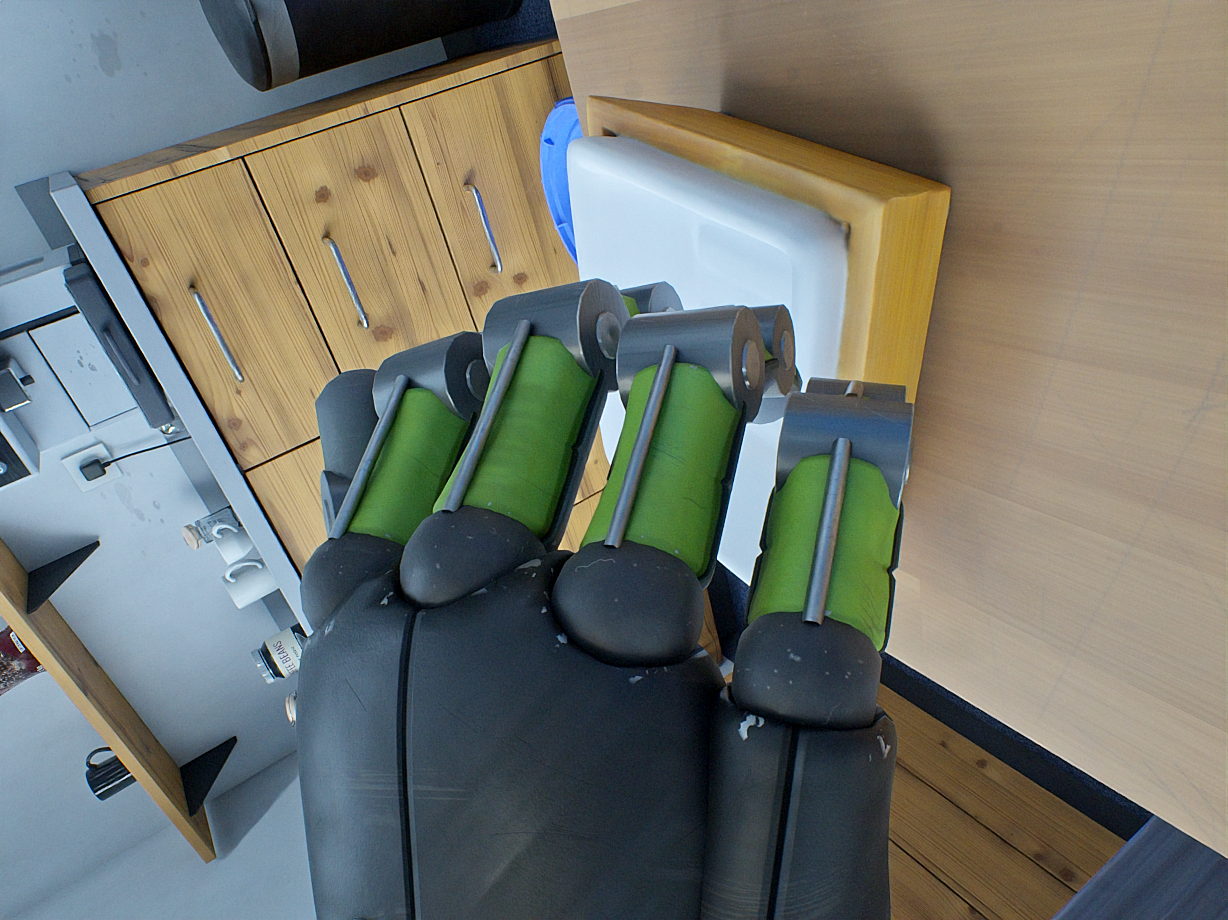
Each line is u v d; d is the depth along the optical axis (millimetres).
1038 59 151
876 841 85
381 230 1298
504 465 109
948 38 163
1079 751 226
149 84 1576
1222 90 130
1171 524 172
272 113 1698
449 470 127
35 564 1747
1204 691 184
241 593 1716
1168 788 206
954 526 226
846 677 84
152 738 1973
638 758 87
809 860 82
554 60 1351
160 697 1982
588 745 87
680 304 150
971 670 249
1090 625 202
